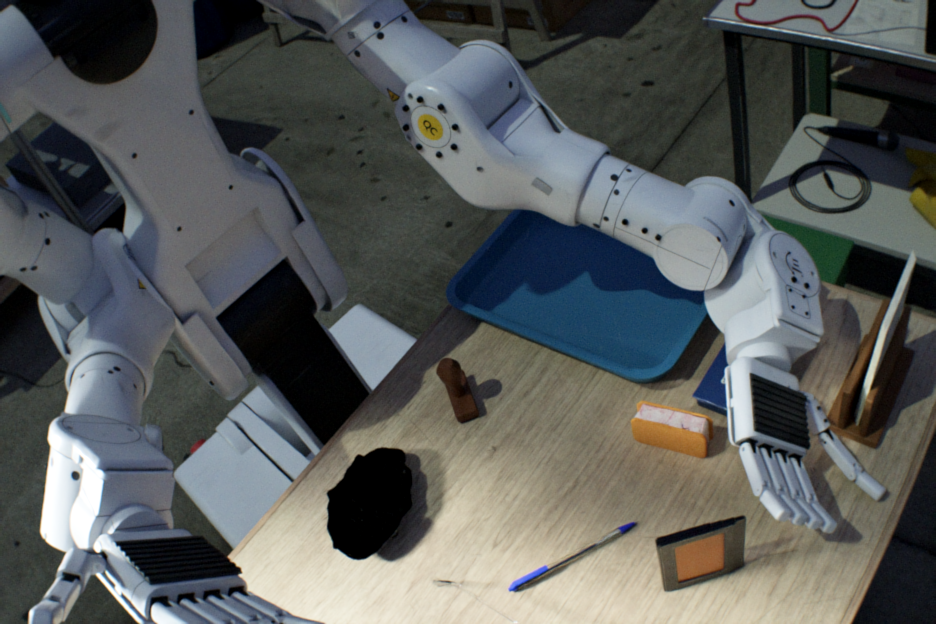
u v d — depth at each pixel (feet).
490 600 2.401
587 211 2.510
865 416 2.253
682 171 7.084
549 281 3.243
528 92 2.661
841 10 4.070
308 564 2.672
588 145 2.521
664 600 2.236
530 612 2.336
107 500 1.683
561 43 9.278
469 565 2.505
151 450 1.856
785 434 2.175
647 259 3.169
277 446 4.455
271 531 2.810
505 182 2.546
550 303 3.160
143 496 1.757
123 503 1.718
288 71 10.948
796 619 2.065
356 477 2.818
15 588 5.973
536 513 2.566
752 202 5.408
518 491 2.643
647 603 2.246
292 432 4.929
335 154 8.964
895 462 2.279
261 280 3.145
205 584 1.558
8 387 7.914
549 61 9.054
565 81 8.656
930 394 2.389
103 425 1.925
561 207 2.539
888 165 5.264
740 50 4.519
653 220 2.407
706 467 2.492
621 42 8.931
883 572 4.189
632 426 2.567
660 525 2.406
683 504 2.430
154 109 2.375
